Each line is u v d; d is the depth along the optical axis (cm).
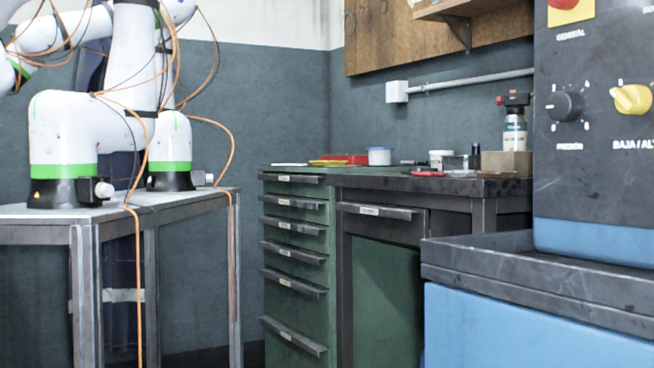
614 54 73.7
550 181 82.6
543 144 83.5
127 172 238.0
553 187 82.2
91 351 115.9
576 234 79.6
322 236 209.4
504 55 195.0
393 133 249.3
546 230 83.8
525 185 143.0
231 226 195.7
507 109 177.5
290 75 284.6
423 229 159.7
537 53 83.9
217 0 266.9
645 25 70.1
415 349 222.0
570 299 58.6
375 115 260.4
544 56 82.9
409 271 219.5
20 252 233.9
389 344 216.5
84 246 115.1
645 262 71.4
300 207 215.9
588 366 57.2
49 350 239.9
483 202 139.9
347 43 270.9
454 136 216.9
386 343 215.9
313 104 290.8
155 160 193.8
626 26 72.2
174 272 262.2
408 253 219.0
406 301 219.3
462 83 209.6
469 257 70.7
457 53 214.3
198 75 264.1
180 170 194.9
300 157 288.5
